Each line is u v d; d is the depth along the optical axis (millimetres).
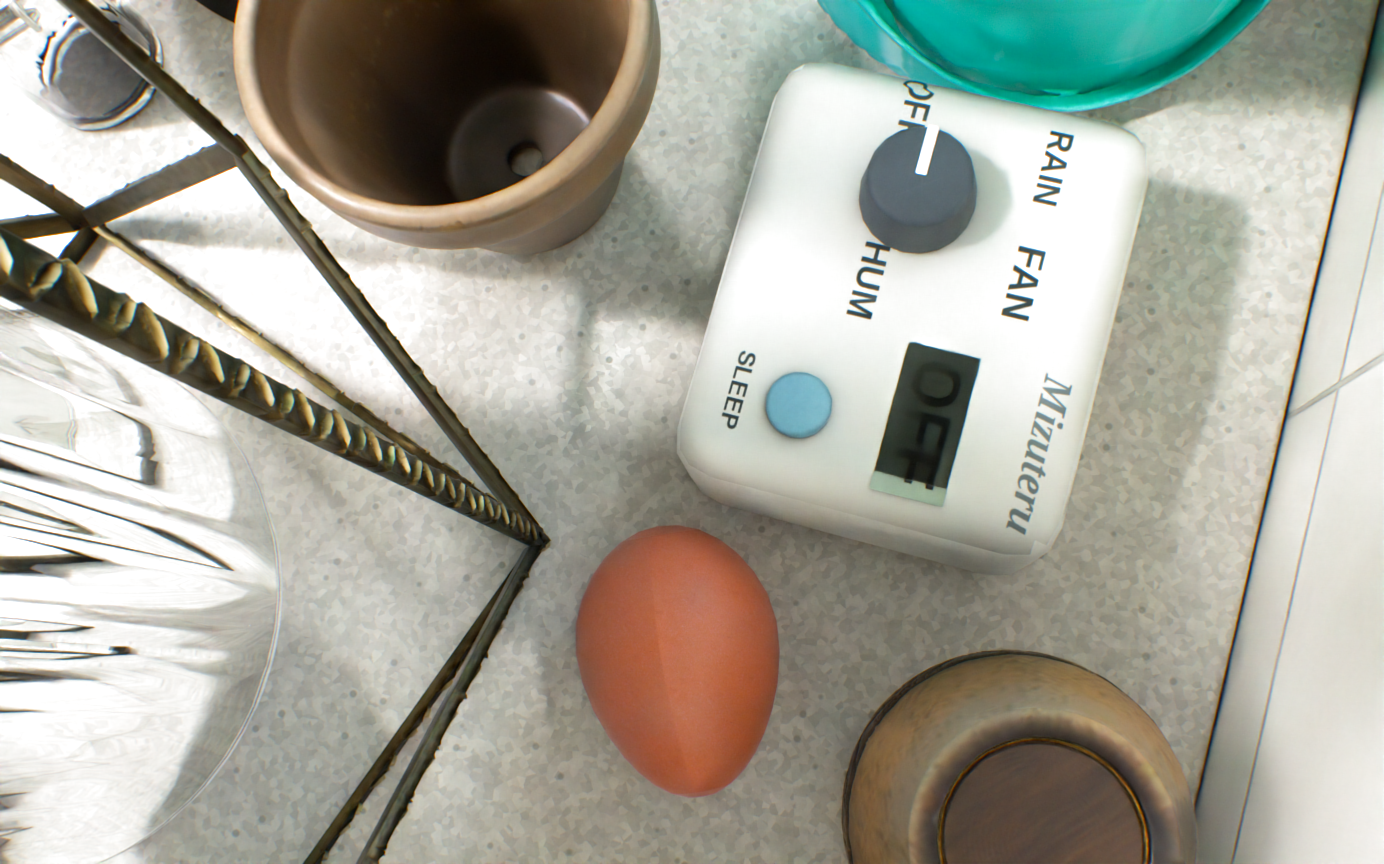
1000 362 352
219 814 419
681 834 404
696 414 361
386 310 442
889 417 352
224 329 447
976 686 311
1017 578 406
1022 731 292
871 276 359
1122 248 359
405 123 422
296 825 416
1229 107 423
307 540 431
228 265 450
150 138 461
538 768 411
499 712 416
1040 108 369
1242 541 401
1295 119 421
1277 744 338
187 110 306
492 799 411
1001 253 357
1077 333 352
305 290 446
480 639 372
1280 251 414
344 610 426
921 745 302
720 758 364
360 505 431
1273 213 416
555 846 407
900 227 346
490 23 418
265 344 437
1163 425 409
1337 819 287
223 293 449
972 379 352
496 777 412
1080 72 403
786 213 365
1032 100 410
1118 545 404
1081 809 289
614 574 368
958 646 404
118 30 274
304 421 229
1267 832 328
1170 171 422
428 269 443
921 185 344
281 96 364
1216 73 426
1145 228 420
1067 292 353
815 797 401
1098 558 404
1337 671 310
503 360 435
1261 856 328
